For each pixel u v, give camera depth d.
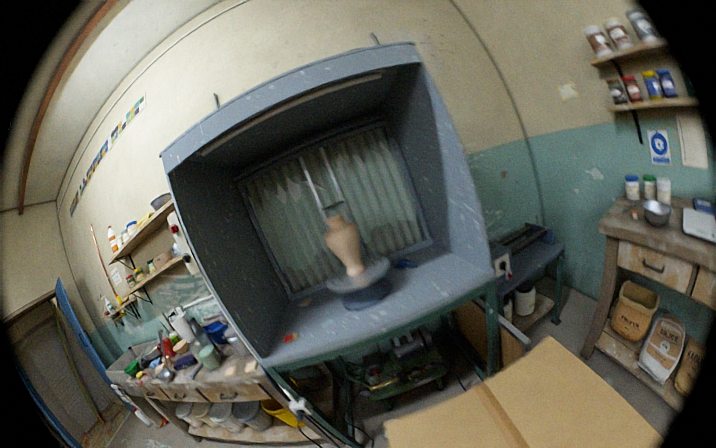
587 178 0.721
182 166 0.495
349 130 0.896
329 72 0.405
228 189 0.785
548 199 1.135
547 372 0.289
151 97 0.780
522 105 0.983
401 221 0.996
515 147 1.118
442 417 0.337
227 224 0.700
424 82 0.467
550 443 0.138
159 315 1.130
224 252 0.622
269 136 0.737
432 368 0.929
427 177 0.773
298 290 1.016
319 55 0.904
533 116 0.944
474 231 0.589
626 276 0.493
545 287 1.266
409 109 0.638
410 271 0.832
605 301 0.461
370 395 0.923
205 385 0.593
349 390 1.116
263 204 0.910
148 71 0.699
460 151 0.489
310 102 0.605
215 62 0.819
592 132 0.553
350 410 0.953
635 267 0.287
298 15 0.802
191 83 0.827
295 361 0.565
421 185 0.868
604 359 0.455
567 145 0.782
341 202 0.909
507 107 1.055
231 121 0.406
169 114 0.853
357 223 0.981
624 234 0.324
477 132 1.083
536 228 0.967
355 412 1.038
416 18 0.866
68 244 0.806
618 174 0.477
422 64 0.426
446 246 0.864
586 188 0.754
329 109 0.726
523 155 1.135
